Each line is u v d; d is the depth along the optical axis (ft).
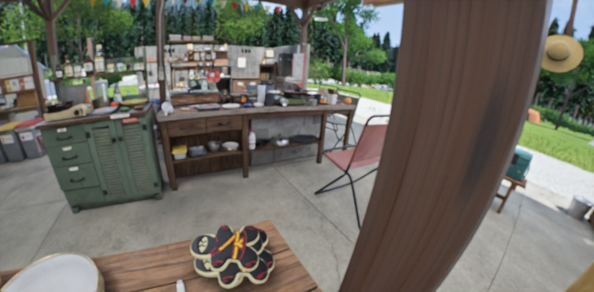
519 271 3.123
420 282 0.586
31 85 6.501
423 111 0.544
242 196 6.027
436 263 0.535
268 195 6.174
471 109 0.418
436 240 0.537
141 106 4.573
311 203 5.925
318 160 8.367
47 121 3.314
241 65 20.944
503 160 0.369
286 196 6.183
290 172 7.621
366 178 7.469
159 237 4.148
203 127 5.723
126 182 4.726
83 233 3.712
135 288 0.799
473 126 0.420
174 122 5.264
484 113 0.390
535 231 4.237
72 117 3.628
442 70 0.468
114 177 4.525
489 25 0.332
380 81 67.833
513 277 3.023
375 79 70.530
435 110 0.509
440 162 0.516
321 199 6.125
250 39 157.212
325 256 4.124
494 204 5.782
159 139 10.037
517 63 0.301
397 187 0.662
